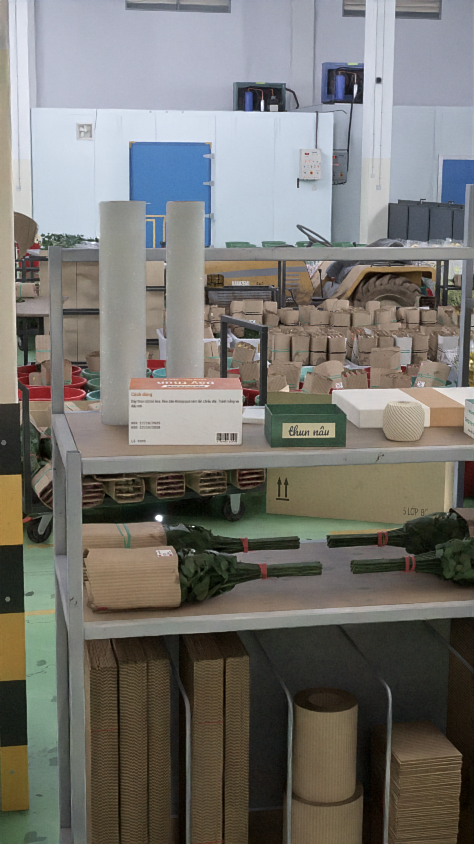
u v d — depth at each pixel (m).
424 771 3.017
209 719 2.914
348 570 3.082
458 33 30.665
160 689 2.905
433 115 25.979
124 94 29.485
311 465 2.718
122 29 29.210
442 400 3.079
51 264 3.053
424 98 30.805
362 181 24.822
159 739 2.927
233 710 2.930
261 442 2.811
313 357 8.736
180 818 3.161
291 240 25.057
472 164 26.298
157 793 2.947
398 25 30.363
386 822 2.973
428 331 9.318
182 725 3.084
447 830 3.059
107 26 29.137
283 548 3.079
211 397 2.762
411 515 6.605
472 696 3.119
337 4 30.006
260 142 24.590
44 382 7.779
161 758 2.934
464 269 4.124
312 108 26.260
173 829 3.319
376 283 11.605
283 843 3.084
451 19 30.571
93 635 2.698
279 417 2.750
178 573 2.809
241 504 6.637
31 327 12.876
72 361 11.109
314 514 6.747
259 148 24.608
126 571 2.745
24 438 6.072
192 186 24.394
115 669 2.851
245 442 2.810
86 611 2.782
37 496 6.284
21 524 3.489
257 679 3.365
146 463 2.651
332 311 10.702
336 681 3.408
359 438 2.862
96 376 8.157
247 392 7.678
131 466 2.646
